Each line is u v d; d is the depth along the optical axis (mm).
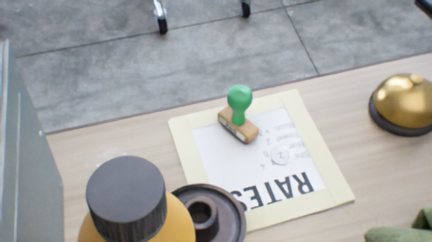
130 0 2244
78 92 1957
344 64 2037
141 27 2153
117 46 2092
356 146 695
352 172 672
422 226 596
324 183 661
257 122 715
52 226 550
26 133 493
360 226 630
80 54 2066
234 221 619
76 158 684
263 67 2029
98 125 714
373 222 633
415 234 569
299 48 2086
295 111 724
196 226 582
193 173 668
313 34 2129
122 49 2082
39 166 528
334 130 709
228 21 2173
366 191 657
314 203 645
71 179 666
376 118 709
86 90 1963
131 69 2023
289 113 722
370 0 2241
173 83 1983
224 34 2131
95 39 2113
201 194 639
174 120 716
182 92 1958
